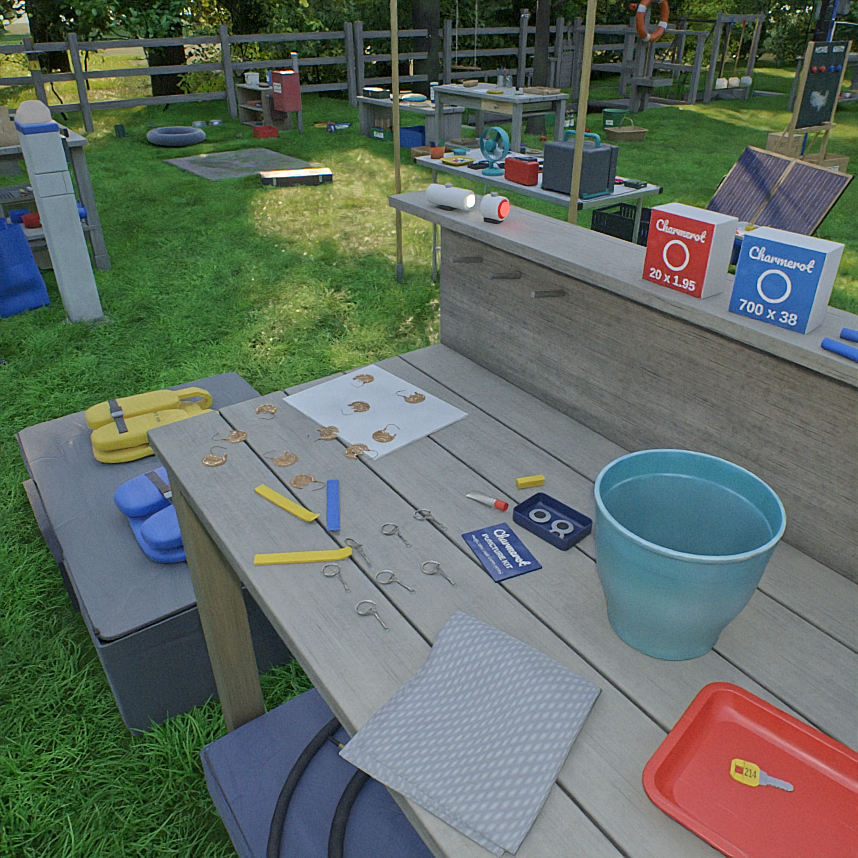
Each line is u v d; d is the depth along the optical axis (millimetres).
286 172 6399
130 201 5803
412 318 3689
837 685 715
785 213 4668
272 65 9946
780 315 730
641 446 1059
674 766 632
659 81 9616
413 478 1028
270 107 8675
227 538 915
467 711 682
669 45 14110
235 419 1172
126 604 1551
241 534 922
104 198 5877
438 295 3915
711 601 665
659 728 675
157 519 1668
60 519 1804
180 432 1137
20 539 2217
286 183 6284
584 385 1121
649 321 977
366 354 3262
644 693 709
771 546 645
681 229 794
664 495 806
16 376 3104
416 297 3954
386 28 12006
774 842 576
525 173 3224
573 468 1053
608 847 579
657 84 9618
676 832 589
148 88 13238
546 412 1189
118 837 1416
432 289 3968
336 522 935
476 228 1052
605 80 13939
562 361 1146
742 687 714
